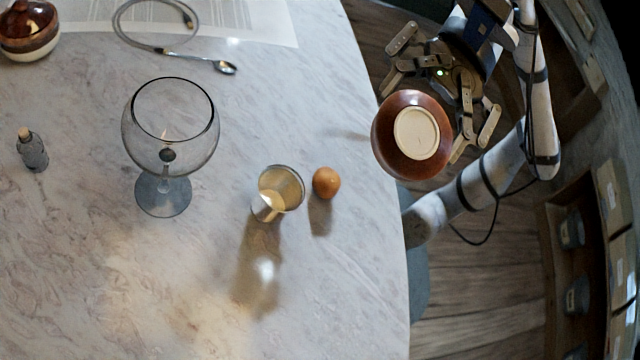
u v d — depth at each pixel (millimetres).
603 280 788
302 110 690
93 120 679
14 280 594
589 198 1003
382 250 608
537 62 263
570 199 1195
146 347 565
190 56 714
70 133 671
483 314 1264
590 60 624
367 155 664
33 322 575
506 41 211
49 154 659
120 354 562
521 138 410
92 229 619
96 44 734
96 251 609
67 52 729
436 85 301
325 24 770
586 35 589
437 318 1277
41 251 608
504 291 1290
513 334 1218
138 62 719
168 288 592
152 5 771
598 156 853
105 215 626
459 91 282
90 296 588
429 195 770
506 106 1660
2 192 638
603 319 711
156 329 573
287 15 773
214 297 588
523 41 263
